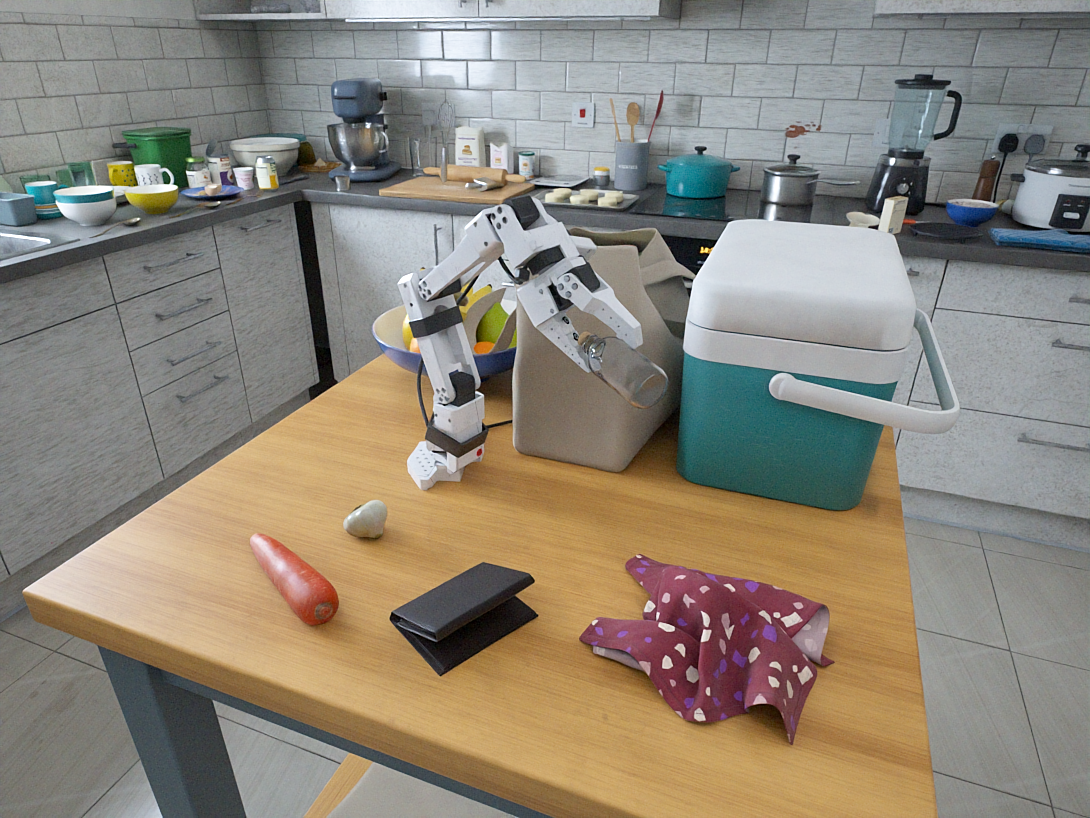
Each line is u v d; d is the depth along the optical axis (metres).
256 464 0.890
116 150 2.509
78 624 0.667
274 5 2.669
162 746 0.783
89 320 1.909
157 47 2.588
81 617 0.659
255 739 1.577
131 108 2.533
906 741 0.539
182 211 2.189
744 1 2.319
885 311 0.691
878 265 0.798
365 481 0.856
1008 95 2.174
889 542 0.756
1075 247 1.786
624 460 0.867
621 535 0.764
